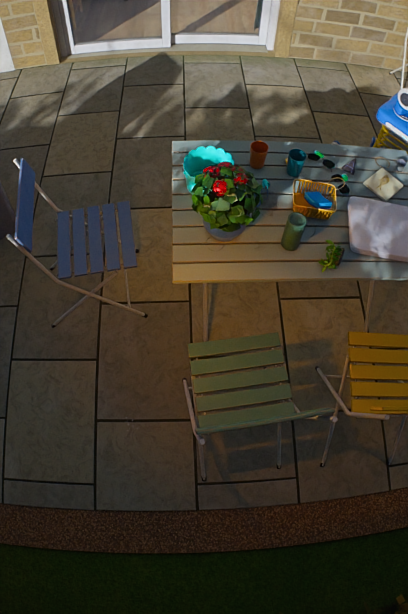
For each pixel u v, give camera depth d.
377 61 3.367
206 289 2.138
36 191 2.686
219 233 1.575
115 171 2.759
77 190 2.687
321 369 2.220
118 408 2.115
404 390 1.699
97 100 3.083
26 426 2.054
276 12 3.087
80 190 2.687
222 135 2.919
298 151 1.768
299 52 3.345
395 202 1.790
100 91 3.134
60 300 2.355
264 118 3.015
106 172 2.757
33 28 2.971
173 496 1.938
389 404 1.673
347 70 3.370
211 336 2.288
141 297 2.374
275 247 1.666
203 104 3.067
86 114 3.011
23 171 1.701
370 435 2.071
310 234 1.698
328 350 2.264
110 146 2.858
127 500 1.923
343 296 2.405
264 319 2.334
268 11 3.148
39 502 1.895
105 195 2.669
